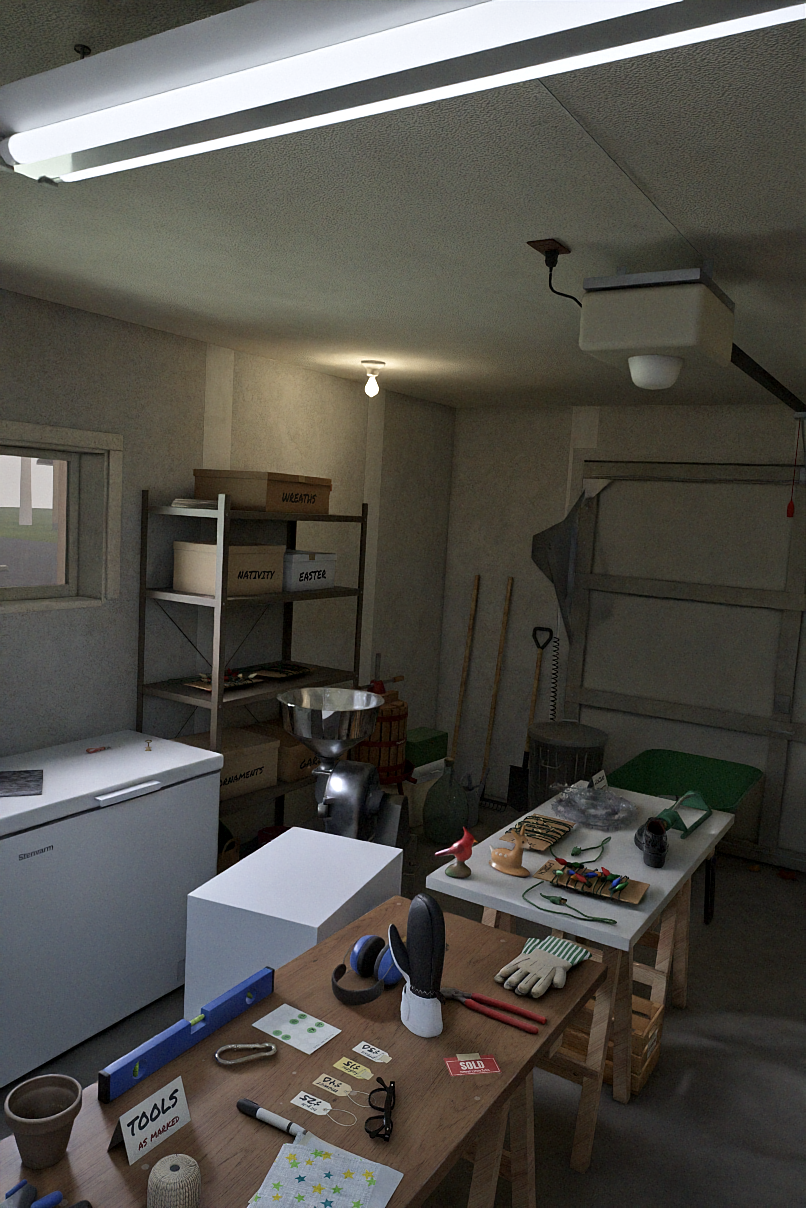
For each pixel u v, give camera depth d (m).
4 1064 2.589
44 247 2.435
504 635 5.475
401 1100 1.582
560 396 4.826
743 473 4.690
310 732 3.178
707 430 4.824
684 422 4.886
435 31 0.945
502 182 1.761
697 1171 2.475
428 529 5.510
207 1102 1.547
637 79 1.320
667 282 2.069
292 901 2.433
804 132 1.463
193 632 3.900
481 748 5.693
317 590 3.973
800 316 2.716
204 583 3.547
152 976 3.057
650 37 0.909
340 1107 1.554
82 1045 2.876
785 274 2.280
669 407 4.924
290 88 1.064
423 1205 2.297
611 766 5.222
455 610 5.731
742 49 1.220
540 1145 2.542
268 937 2.351
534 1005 1.914
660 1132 2.625
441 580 5.718
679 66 1.275
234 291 2.822
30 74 1.418
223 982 2.417
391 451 5.066
